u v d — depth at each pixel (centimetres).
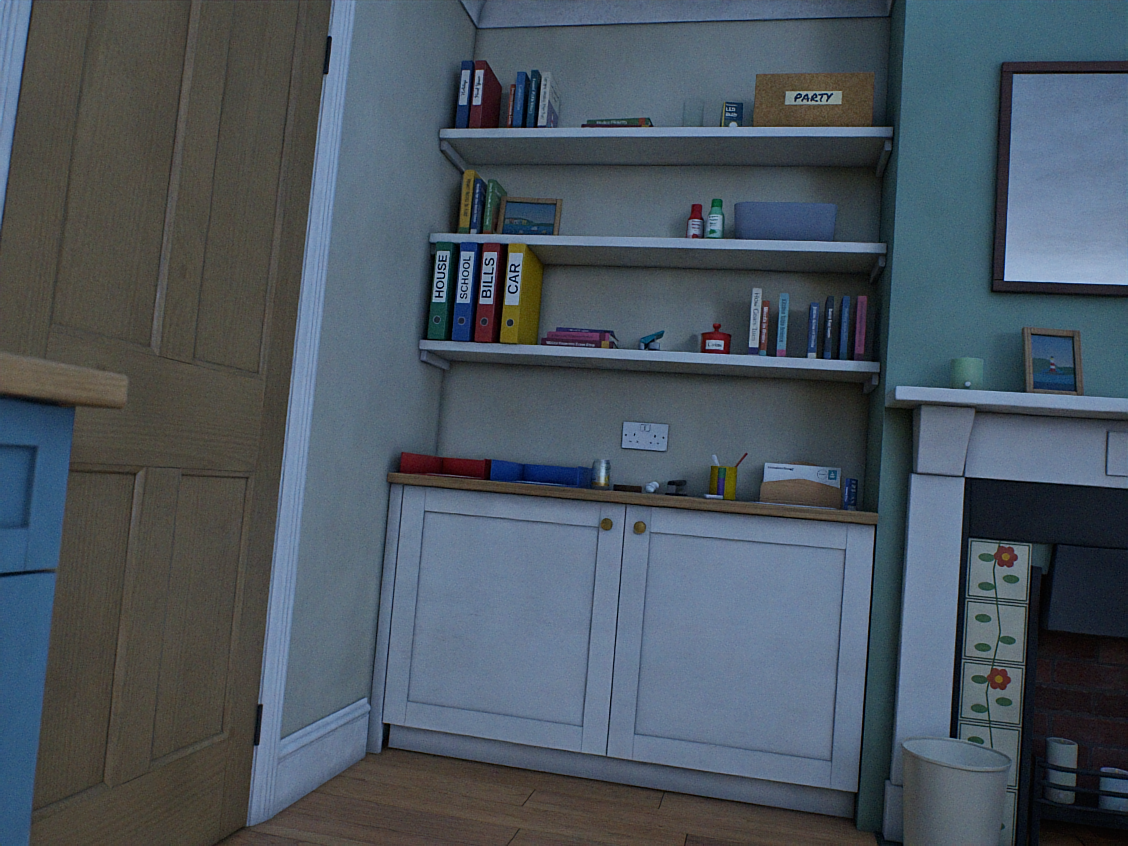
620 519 245.0
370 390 243.2
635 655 241.1
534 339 286.3
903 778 204.0
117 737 153.4
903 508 228.8
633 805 230.1
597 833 209.6
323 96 207.3
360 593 245.4
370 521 248.8
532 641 248.3
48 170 130.6
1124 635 207.8
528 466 285.6
